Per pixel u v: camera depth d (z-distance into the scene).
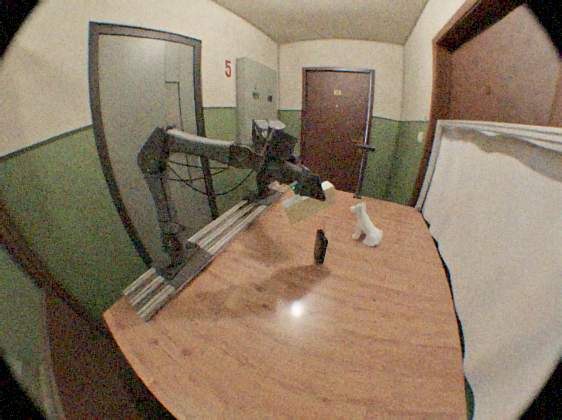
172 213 0.446
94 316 0.511
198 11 0.649
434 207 0.768
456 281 0.399
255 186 2.166
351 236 0.738
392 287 0.478
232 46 1.113
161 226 0.435
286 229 0.790
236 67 1.255
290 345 0.347
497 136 0.247
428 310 0.368
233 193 1.772
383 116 1.717
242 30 1.113
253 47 1.353
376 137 1.880
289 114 2.213
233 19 0.953
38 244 0.258
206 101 1.127
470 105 0.455
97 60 0.329
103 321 0.564
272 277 0.549
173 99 1.563
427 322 0.334
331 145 2.220
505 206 0.223
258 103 1.599
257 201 0.946
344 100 1.857
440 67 0.581
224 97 1.284
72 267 0.433
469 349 0.188
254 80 1.420
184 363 0.271
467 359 0.169
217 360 0.297
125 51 0.441
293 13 0.972
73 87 0.282
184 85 0.919
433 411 0.109
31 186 0.219
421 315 0.361
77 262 0.466
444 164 0.681
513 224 0.187
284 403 0.214
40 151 0.234
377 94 1.618
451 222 0.540
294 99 2.079
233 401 0.210
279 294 0.490
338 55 1.554
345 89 1.780
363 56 1.439
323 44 1.540
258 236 0.744
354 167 2.223
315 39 1.528
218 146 0.371
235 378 0.262
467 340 0.217
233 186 1.746
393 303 0.424
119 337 0.268
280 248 0.678
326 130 2.150
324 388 0.241
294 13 0.972
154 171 0.359
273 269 0.581
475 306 0.253
